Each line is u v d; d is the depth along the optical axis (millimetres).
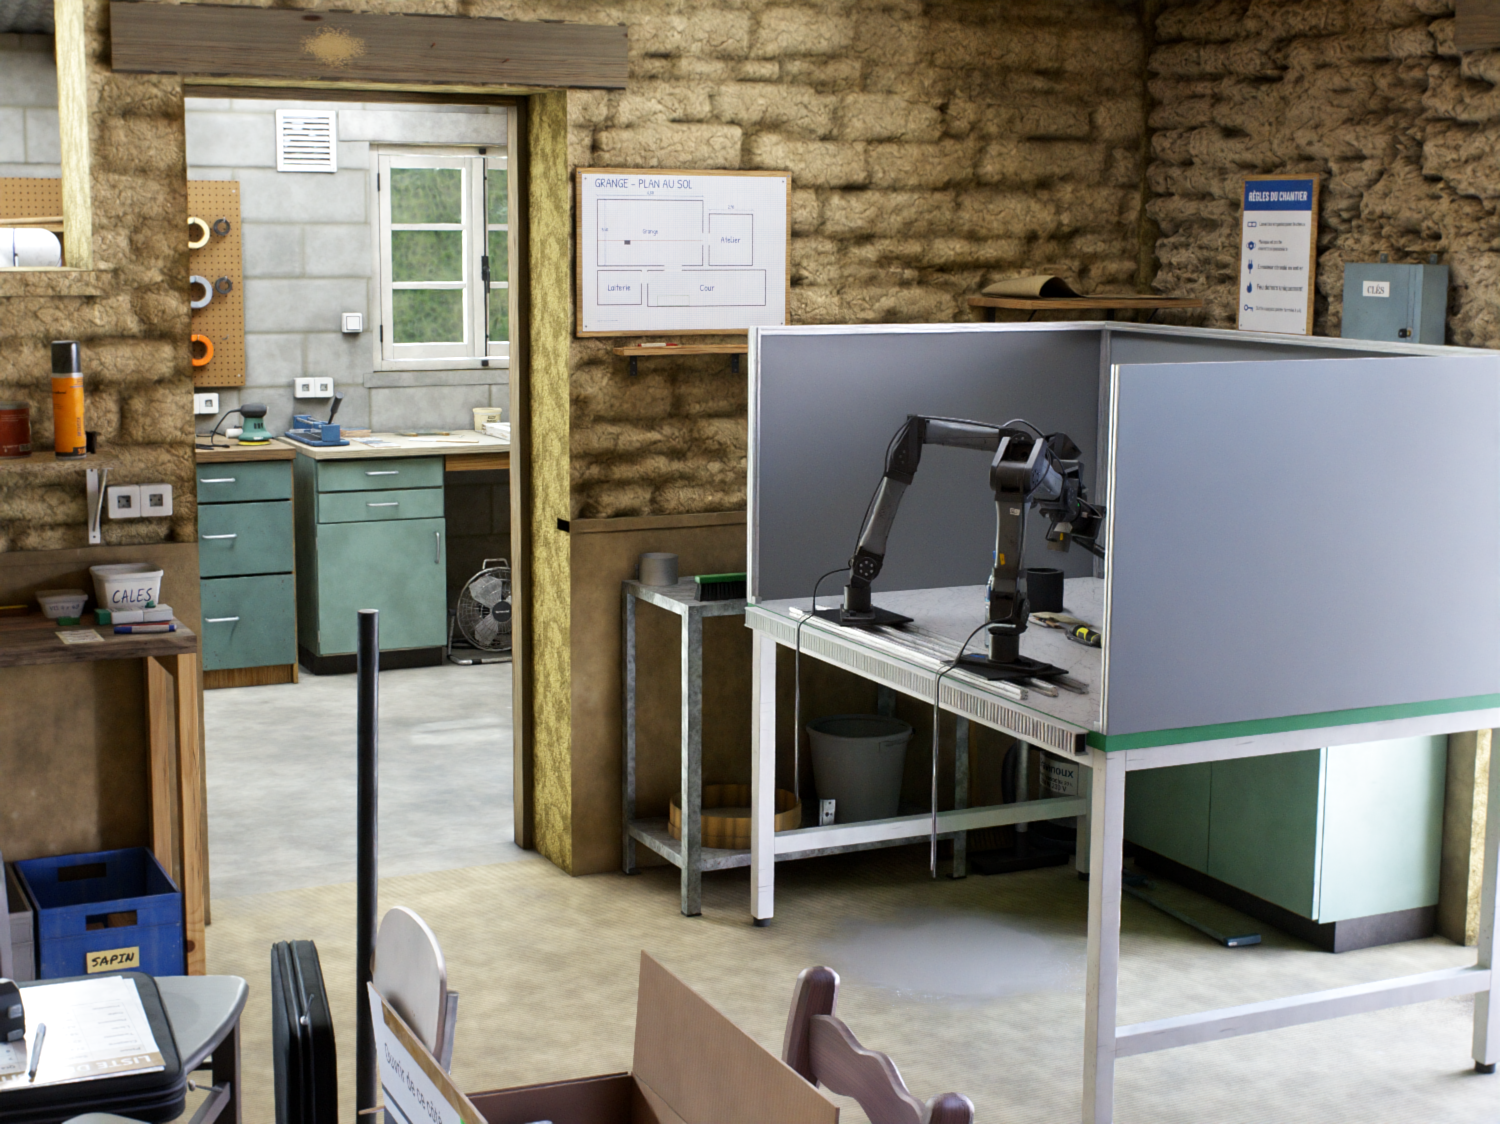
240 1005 3487
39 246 7047
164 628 4790
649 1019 2189
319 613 8150
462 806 6417
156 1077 2274
